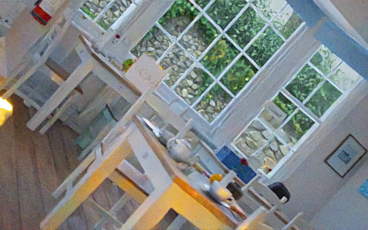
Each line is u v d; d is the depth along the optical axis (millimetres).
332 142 6090
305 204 6220
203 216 2493
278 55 6175
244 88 6186
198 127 6110
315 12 6042
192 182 2545
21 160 3771
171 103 5333
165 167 2482
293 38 6167
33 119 4511
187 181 2450
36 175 3747
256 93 6168
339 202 6173
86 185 3050
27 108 5048
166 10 5704
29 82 5155
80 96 5659
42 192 3567
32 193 3424
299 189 6144
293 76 6239
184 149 2696
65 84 4501
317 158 6095
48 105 4511
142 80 4731
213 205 2464
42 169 3940
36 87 5089
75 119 5688
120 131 3618
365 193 5935
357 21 5760
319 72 6207
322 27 6107
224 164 5093
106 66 4532
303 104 6199
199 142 5497
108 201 4519
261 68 6190
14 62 4952
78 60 5400
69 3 4783
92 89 5672
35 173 3764
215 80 6068
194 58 5933
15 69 4839
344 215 6011
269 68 6185
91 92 5678
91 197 4257
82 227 3583
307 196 6198
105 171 3055
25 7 4776
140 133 2949
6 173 3380
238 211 2724
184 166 2543
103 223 3722
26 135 4332
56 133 5076
